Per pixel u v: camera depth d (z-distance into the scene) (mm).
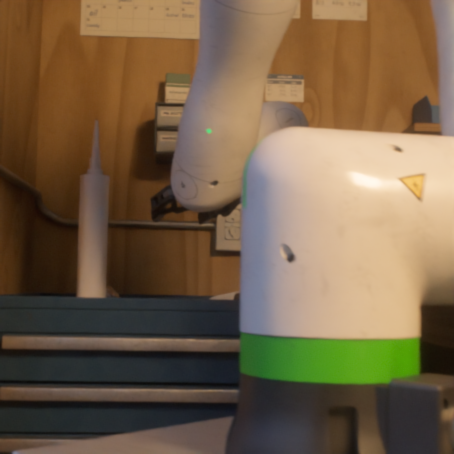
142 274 1755
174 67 1799
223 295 1690
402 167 549
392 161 551
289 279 536
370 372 524
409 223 539
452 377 536
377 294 530
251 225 568
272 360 540
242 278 582
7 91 1464
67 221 1735
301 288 531
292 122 1090
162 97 1792
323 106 1807
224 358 1234
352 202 532
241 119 938
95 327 1227
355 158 545
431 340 1520
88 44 1794
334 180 536
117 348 1203
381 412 520
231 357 1235
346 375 521
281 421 529
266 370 543
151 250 1760
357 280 527
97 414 1218
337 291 526
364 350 525
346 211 531
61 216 1758
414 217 540
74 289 1745
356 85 1815
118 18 1797
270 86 1805
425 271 554
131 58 1796
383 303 531
